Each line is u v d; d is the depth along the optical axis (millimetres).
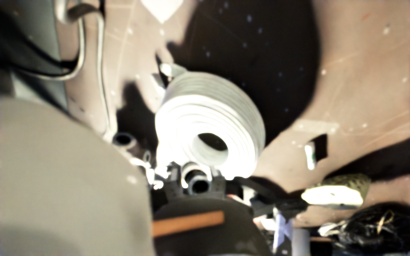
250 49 196
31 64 256
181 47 206
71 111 320
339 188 303
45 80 274
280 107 245
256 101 243
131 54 222
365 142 271
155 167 426
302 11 166
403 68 190
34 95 303
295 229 601
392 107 224
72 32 214
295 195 428
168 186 153
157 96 263
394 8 157
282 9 167
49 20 207
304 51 190
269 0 164
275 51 194
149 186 151
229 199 136
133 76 245
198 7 176
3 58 247
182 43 203
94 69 247
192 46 203
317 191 338
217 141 318
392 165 302
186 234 63
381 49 180
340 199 329
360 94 216
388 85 205
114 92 271
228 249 58
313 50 188
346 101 225
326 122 253
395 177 324
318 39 180
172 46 207
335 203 348
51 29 214
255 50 196
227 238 63
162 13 155
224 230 67
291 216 424
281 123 266
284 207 426
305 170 345
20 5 200
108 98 282
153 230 52
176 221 55
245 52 199
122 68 239
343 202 335
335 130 261
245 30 184
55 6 103
